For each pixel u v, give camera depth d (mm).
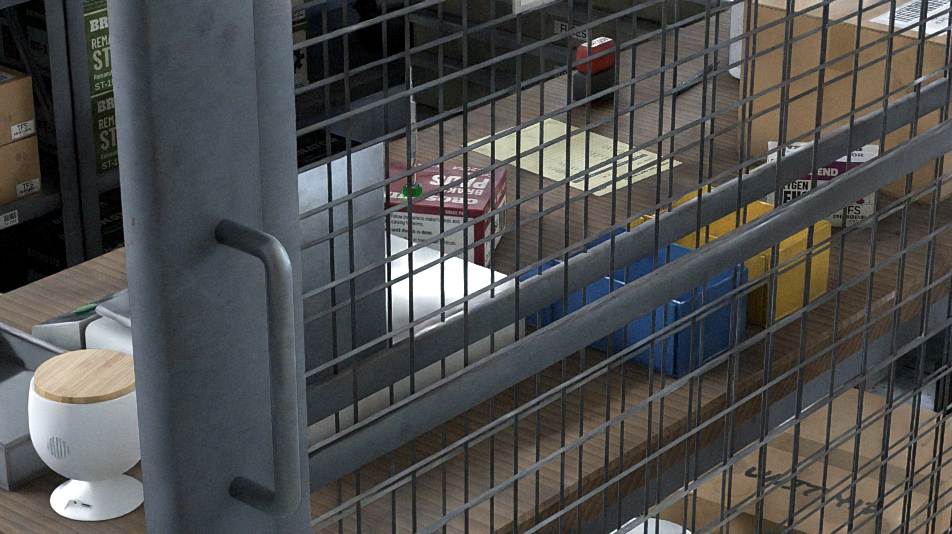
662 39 1462
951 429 2671
